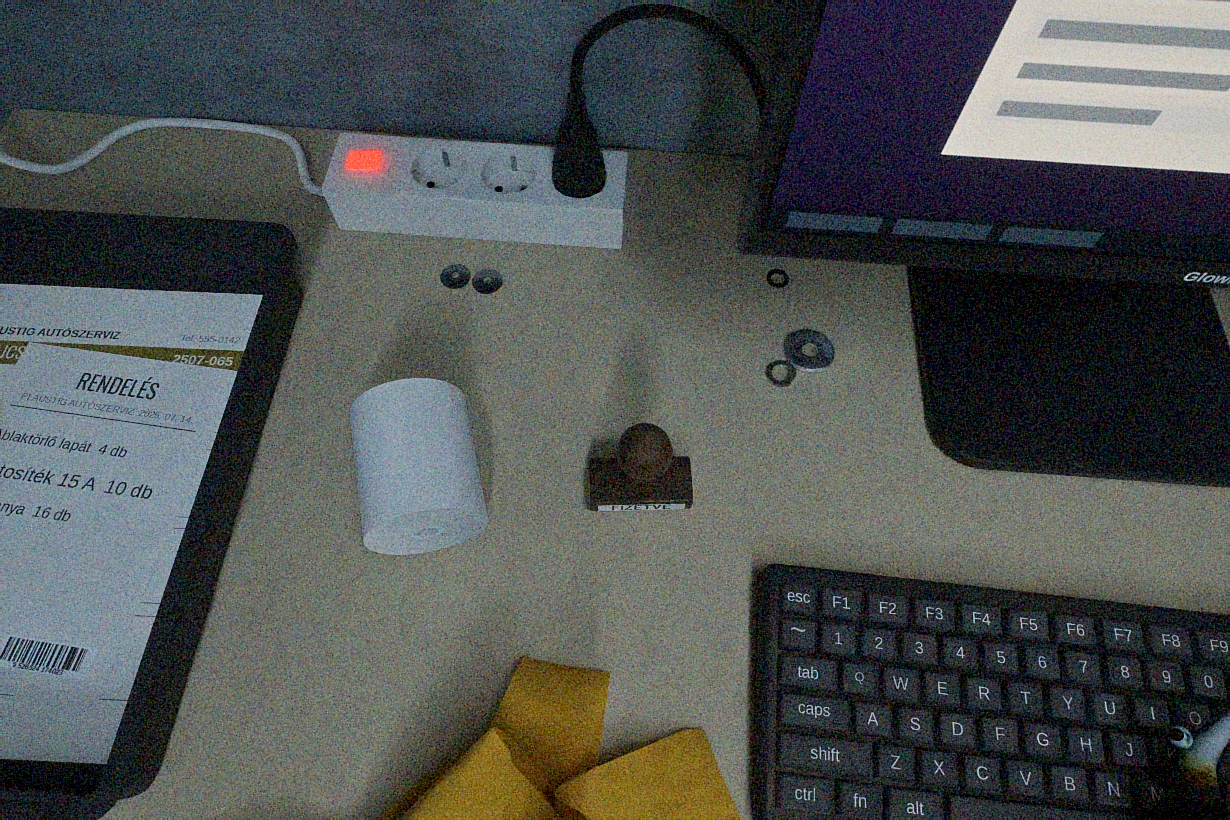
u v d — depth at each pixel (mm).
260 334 444
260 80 563
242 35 529
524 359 502
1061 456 461
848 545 446
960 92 298
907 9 271
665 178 578
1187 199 335
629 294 528
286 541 442
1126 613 410
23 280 523
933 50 284
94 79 575
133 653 408
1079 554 445
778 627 406
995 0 266
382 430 403
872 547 446
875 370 502
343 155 528
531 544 444
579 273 535
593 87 546
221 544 428
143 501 447
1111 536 451
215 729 395
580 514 453
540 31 508
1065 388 484
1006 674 395
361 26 515
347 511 451
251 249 491
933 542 448
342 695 404
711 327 516
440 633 419
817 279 536
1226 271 372
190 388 483
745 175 581
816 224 365
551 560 439
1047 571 440
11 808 329
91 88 583
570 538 446
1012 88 295
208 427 470
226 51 542
